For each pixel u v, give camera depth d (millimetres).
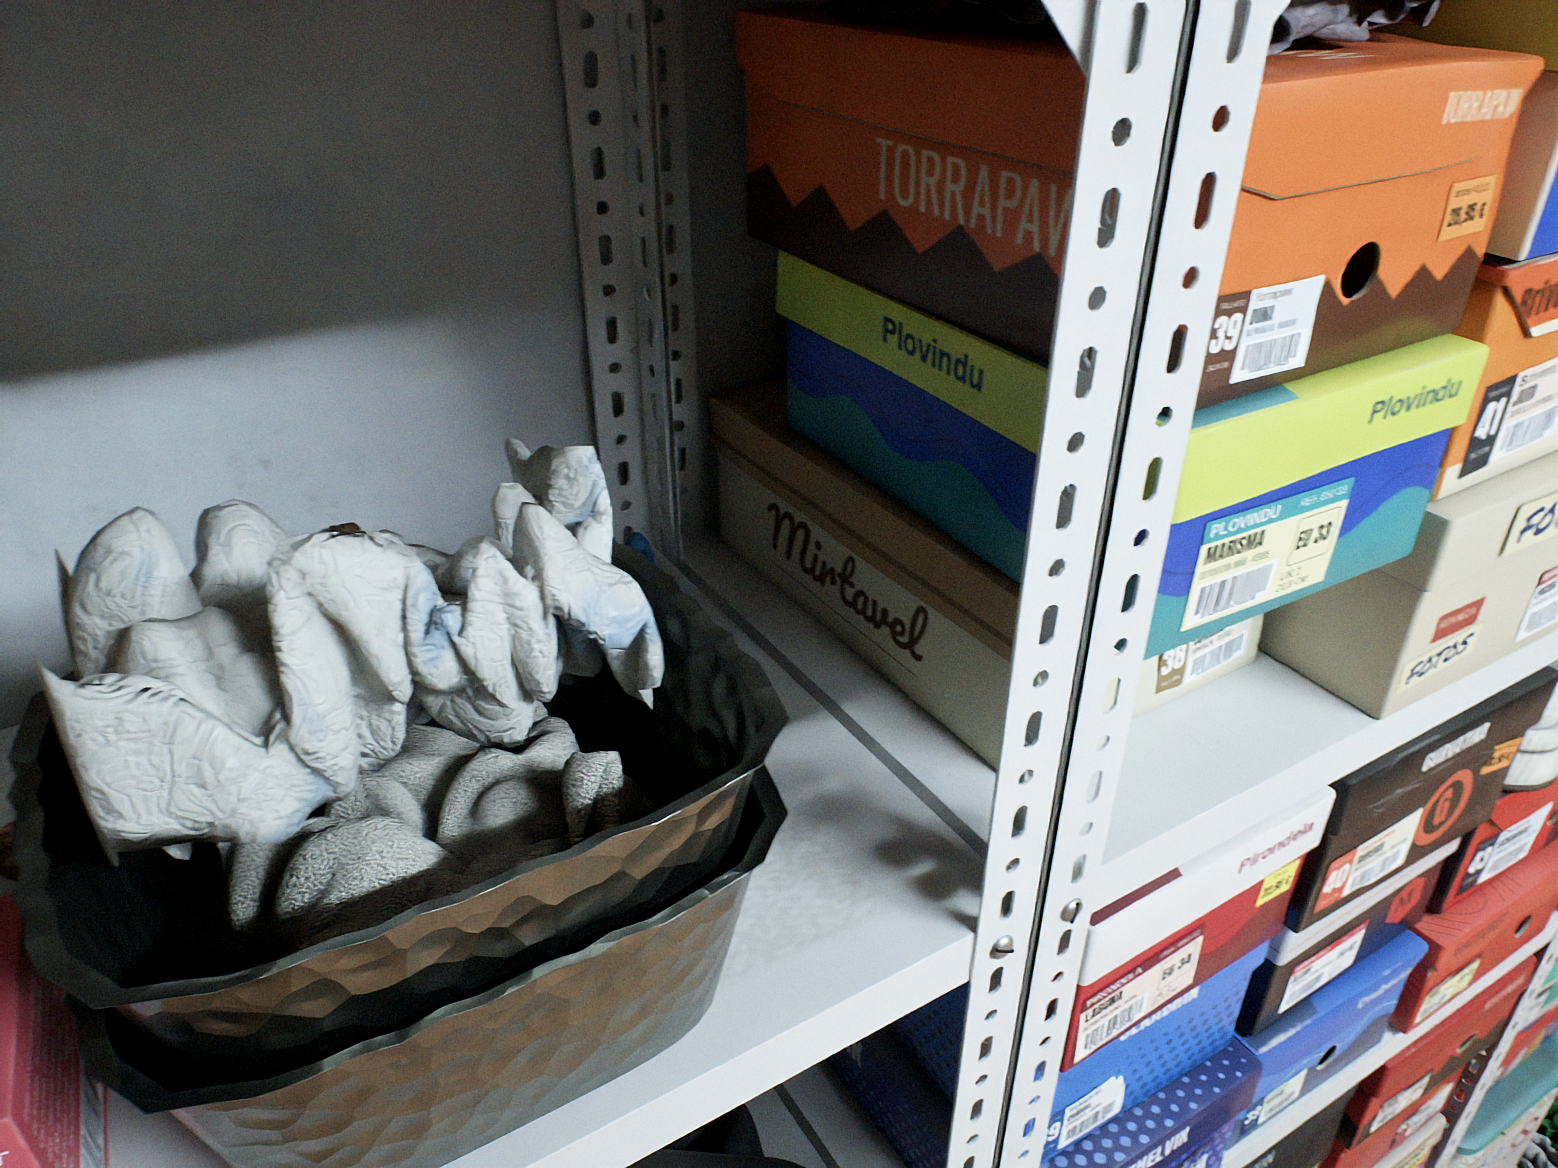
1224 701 653
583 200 672
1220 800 583
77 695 317
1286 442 463
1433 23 510
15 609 623
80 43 527
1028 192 472
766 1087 477
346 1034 352
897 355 579
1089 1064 683
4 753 616
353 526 690
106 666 366
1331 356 479
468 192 648
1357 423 485
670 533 777
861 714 644
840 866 544
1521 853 949
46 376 580
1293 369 469
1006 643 560
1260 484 465
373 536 351
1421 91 426
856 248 584
